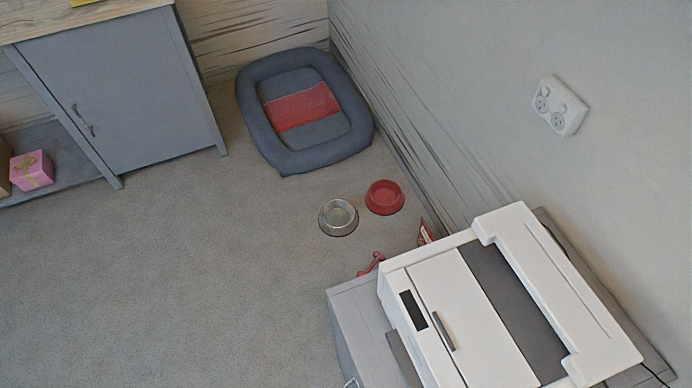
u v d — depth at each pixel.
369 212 2.024
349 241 1.942
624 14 0.778
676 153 0.771
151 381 1.638
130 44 1.619
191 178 2.179
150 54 1.678
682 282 0.847
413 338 0.839
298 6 2.395
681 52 0.706
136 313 1.791
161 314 1.785
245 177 2.169
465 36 1.271
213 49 2.403
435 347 0.815
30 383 1.651
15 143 2.199
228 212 2.055
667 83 0.745
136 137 1.951
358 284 1.072
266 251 1.930
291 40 2.545
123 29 1.568
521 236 0.895
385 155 2.213
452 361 0.801
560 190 1.098
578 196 1.043
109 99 1.759
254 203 2.078
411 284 0.888
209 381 1.630
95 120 1.808
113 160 2.002
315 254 1.912
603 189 0.961
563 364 0.780
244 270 1.882
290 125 2.267
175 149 2.089
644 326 0.979
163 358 1.684
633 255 0.942
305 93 2.389
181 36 1.668
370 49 2.046
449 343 0.807
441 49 1.426
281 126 2.261
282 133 2.260
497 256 0.917
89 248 1.974
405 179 2.123
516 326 0.833
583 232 1.068
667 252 0.857
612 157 0.908
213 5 2.215
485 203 1.486
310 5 2.418
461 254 0.924
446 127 1.574
